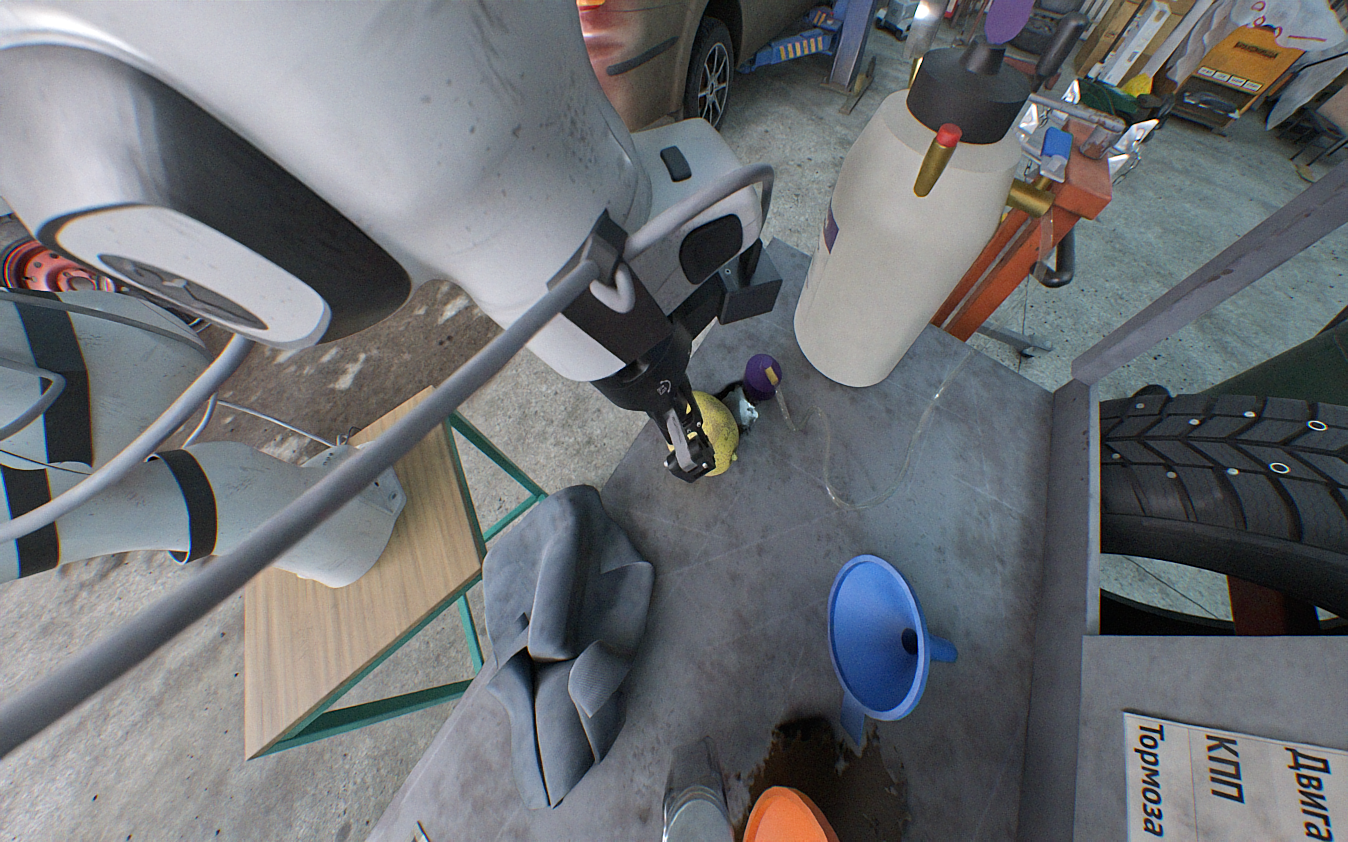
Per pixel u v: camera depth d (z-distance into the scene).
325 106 0.058
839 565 0.337
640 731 0.279
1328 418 0.286
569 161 0.091
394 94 0.060
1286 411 0.303
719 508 0.364
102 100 0.053
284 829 0.855
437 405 0.067
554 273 0.103
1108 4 3.340
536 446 1.376
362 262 0.088
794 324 0.466
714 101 2.215
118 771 0.894
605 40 1.435
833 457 0.389
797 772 0.266
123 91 0.054
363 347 1.614
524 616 0.314
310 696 0.435
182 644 1.045
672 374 0.189
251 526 0.366
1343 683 0.139
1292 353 0.974
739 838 0.249
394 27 0.054
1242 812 0.149
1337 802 0.127
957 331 0.644
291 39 0.050
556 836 0.249
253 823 0.857
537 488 1.113
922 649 0.224
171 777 0.893
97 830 0.835
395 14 0.054
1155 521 0.336
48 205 0.060
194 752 0.921
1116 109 2.623
